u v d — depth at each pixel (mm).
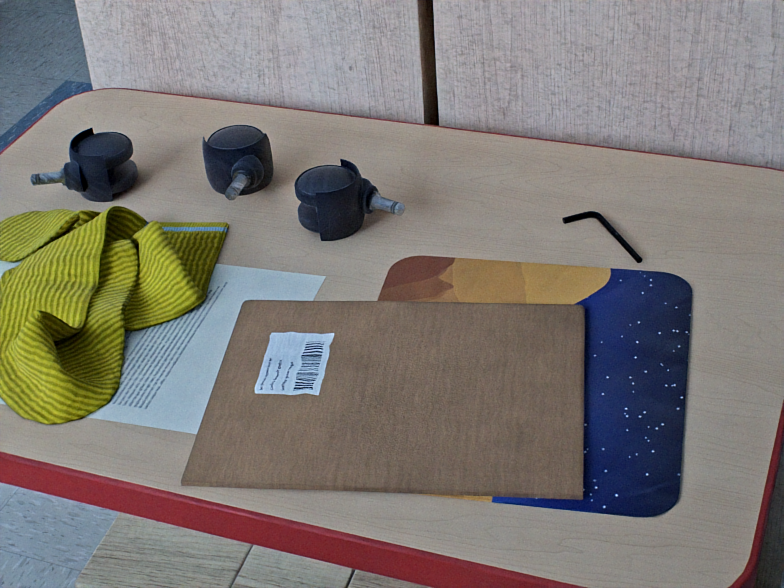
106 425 1019
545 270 1142
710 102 1301
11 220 1259
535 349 1050
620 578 862
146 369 1071
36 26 3164
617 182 1251
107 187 1273
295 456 970
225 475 960
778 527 1567
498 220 1212
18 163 1359
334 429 989
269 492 949
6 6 3276
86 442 1005
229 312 1126
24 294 1138
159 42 1498
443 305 1104
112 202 1284
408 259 1169
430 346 1062
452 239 1192
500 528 905
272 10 1422
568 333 1063
